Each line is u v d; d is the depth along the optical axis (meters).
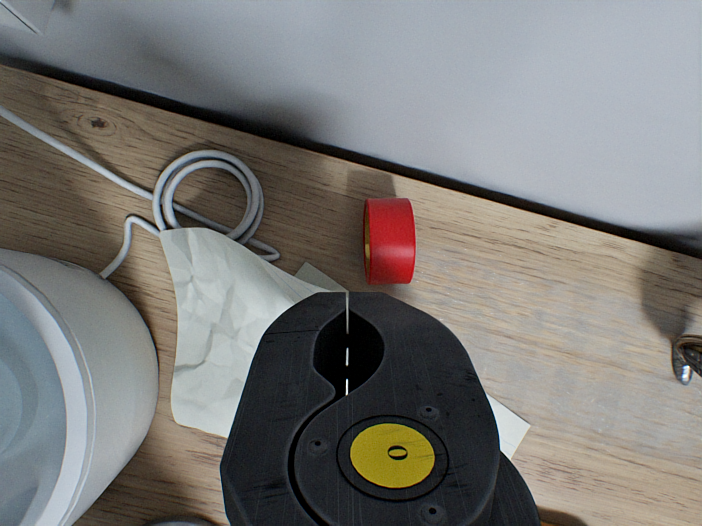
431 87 0.243
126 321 0.312
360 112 0.303
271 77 0.285
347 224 0.364
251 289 0.310
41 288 0.247
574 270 0.373
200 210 0.359
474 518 0.090
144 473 0.349
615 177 0.298
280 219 0.362
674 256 0.378
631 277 0.375
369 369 0.166
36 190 0.352
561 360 0.369
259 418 0.113
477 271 0.368
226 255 0.307
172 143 0.359
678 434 0.372
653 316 0.375
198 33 0.252
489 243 0.370
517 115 0.249
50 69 0.391
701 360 0.322
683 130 0.219
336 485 0.096
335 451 0.104
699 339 0.315
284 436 0.108
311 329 0.152
